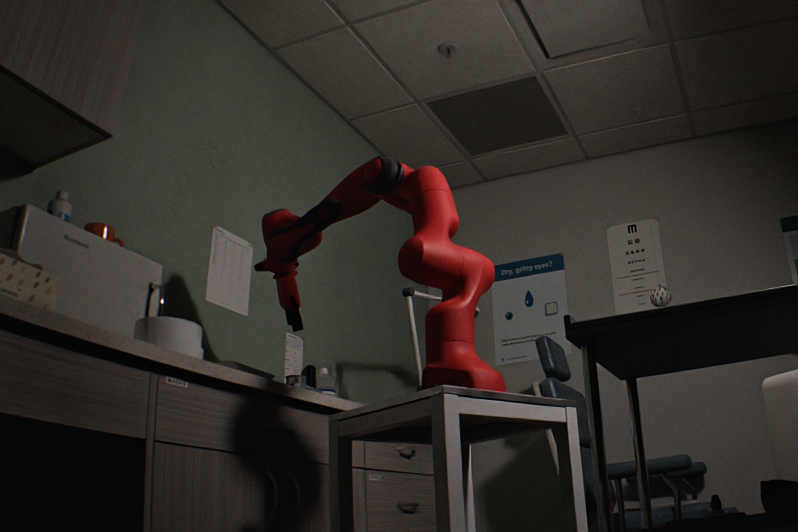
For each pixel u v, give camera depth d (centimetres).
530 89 319.1
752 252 349.0
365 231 324.1
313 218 177.3
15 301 90.0
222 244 222.1
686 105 346.6
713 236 356.2
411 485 212.9
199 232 211.7
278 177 261.0
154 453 116.4
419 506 215.0
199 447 129.4
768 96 346.1
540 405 143.0
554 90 320.7
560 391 282.8
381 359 317.8
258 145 250.6
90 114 138.3
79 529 112.3
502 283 372.6
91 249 133.6
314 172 287.6
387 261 341.0
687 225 361.2
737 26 291.1
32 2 121.9
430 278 150.9
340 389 279.3
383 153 352.7
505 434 157.9
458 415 123.2
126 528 110.1
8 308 88.5
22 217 116.5
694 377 334.4
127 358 114.5
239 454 140.1
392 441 151.5
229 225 227.5
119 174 179.6
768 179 360.1
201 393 132.5
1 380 86.9
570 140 365.1
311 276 273.4
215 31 231.2
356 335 300.0
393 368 327.5
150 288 149.7
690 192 367.1
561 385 288.5
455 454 119.7
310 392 167.4
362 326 306.5
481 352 362.2
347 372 287.1
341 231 302.5
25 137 137.5
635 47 298.1
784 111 360.3
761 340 121.9
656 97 335.9
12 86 120.3
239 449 140.5
